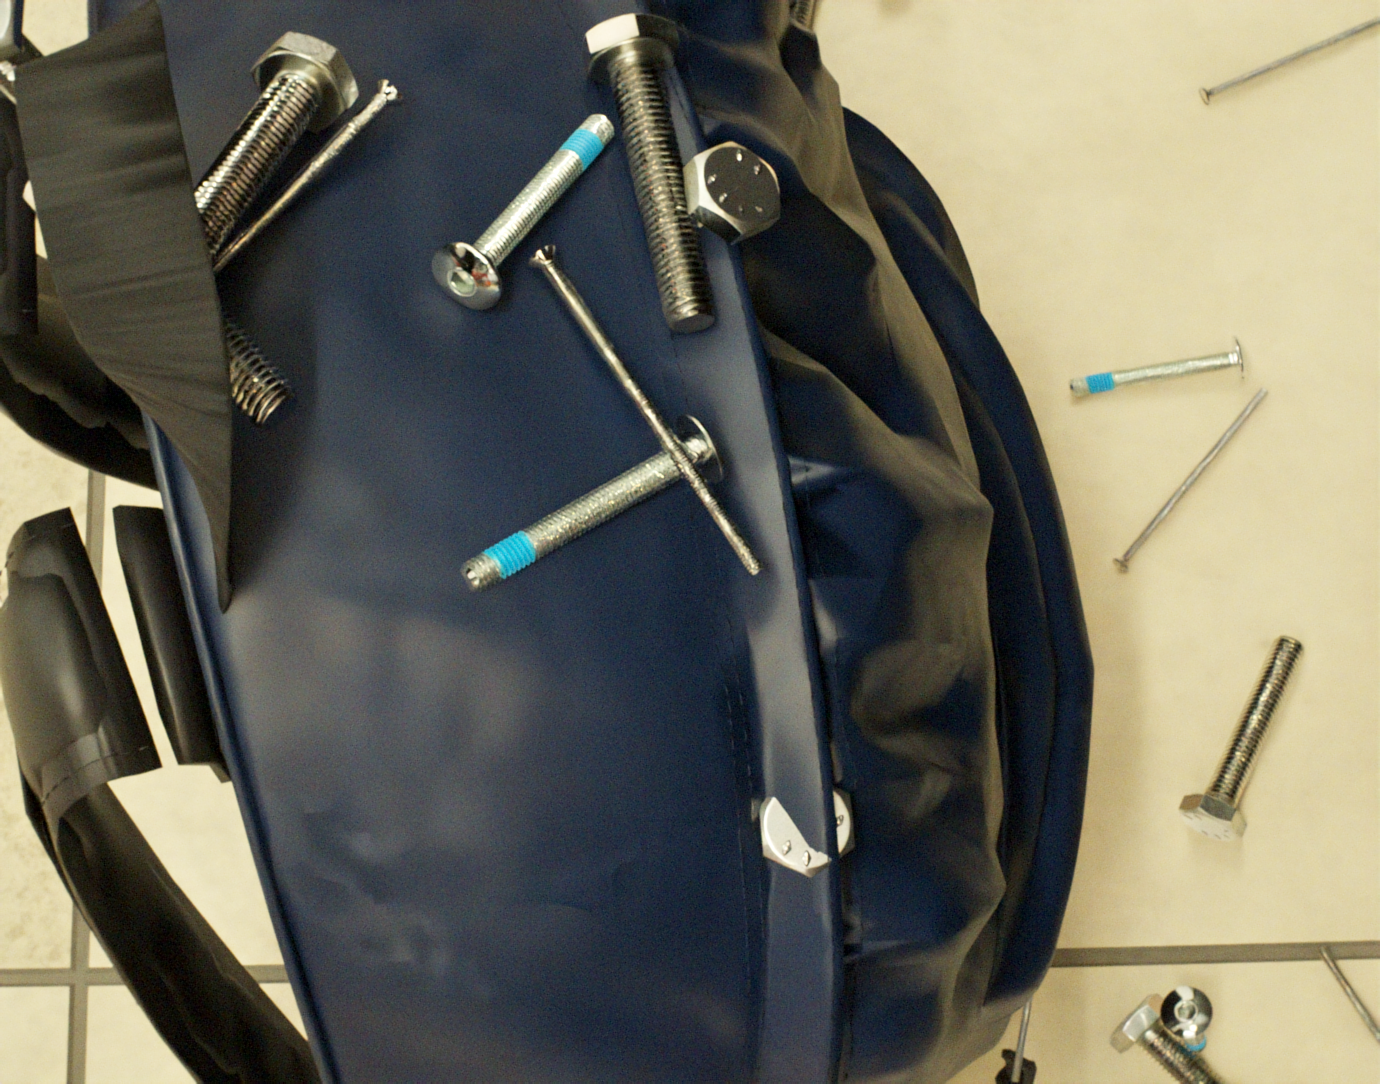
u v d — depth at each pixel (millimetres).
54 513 598
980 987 698
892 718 651
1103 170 1015
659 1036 628
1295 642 958
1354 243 1006
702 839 612
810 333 661
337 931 600
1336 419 989
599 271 615
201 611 580
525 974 609
